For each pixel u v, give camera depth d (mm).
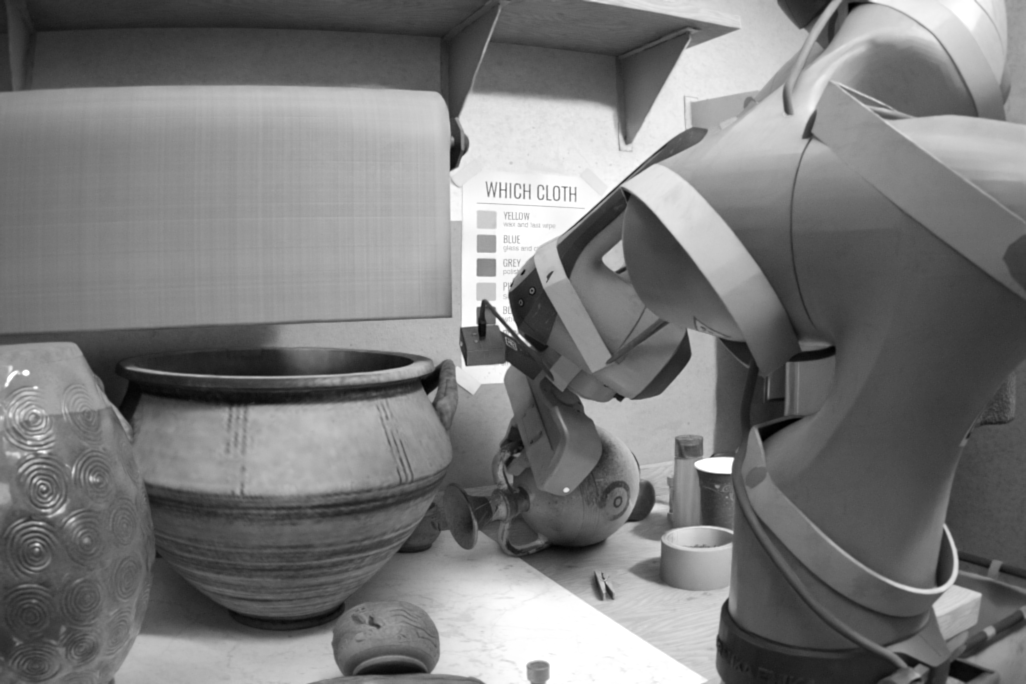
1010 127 296
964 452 1448
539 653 714
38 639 428
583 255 762
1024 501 1305
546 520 978
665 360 773
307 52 1040
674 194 398
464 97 1064
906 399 319
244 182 711
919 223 301
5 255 625
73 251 651
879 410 324
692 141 715
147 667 647
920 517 338
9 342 901
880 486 333
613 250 1239
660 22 1041
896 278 311
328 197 743
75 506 455
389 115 766
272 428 654
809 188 344
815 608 338
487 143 1150
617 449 995
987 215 281
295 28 1024
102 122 656
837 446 337
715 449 1335
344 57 1061
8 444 433
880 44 399
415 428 743
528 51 1168
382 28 1053
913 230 303
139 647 687
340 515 667
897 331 313
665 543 881
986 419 1184
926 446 326
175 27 962
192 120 690
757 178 368
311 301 742
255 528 645
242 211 712
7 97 632
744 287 366
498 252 1162
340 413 683
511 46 1157
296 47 1034
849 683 334
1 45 870
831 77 406
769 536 364
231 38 997
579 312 761
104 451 495
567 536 980
